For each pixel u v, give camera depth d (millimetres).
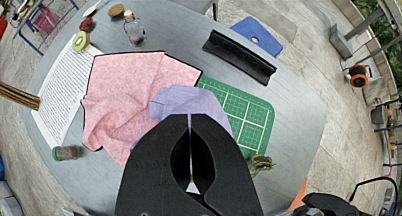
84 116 270
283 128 309
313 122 321
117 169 260
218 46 325
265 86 324
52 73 279
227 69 322
